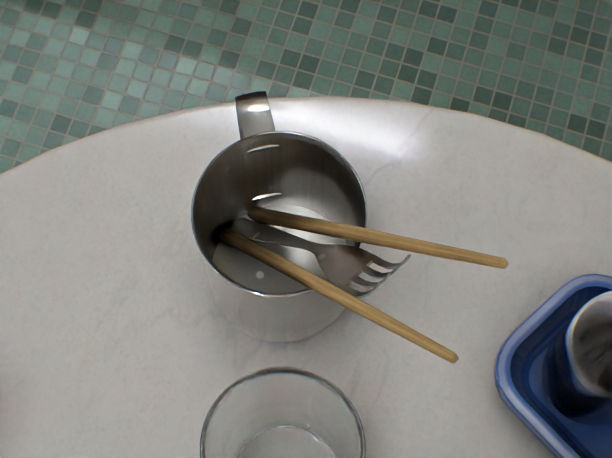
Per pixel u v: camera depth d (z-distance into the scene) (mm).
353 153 701
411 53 1555
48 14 1580
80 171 699
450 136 704
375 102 711
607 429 646
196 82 1545
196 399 656
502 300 672
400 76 1545
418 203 691
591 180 694
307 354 663
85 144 705
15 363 663
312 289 570
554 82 1540
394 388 657
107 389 658
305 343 665
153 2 1583
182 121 709
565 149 700
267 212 660
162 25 1572
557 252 680
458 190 693
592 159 698
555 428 638
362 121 707
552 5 1577
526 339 645
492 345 664
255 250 629
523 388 650
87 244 685
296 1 1581
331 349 664
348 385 657
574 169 696
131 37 1567
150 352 664
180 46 1562
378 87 1540
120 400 656
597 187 693
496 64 1549
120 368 662
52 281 678
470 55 1554
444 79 1543
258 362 662
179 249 683
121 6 1582
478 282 675
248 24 1571
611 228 685
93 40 1567
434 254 502
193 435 650
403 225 686
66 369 662
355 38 1563
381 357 662
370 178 696
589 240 682
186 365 662
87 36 1569
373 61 1552
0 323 671
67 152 703
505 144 702
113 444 648
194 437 649
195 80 1546
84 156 702
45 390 658
